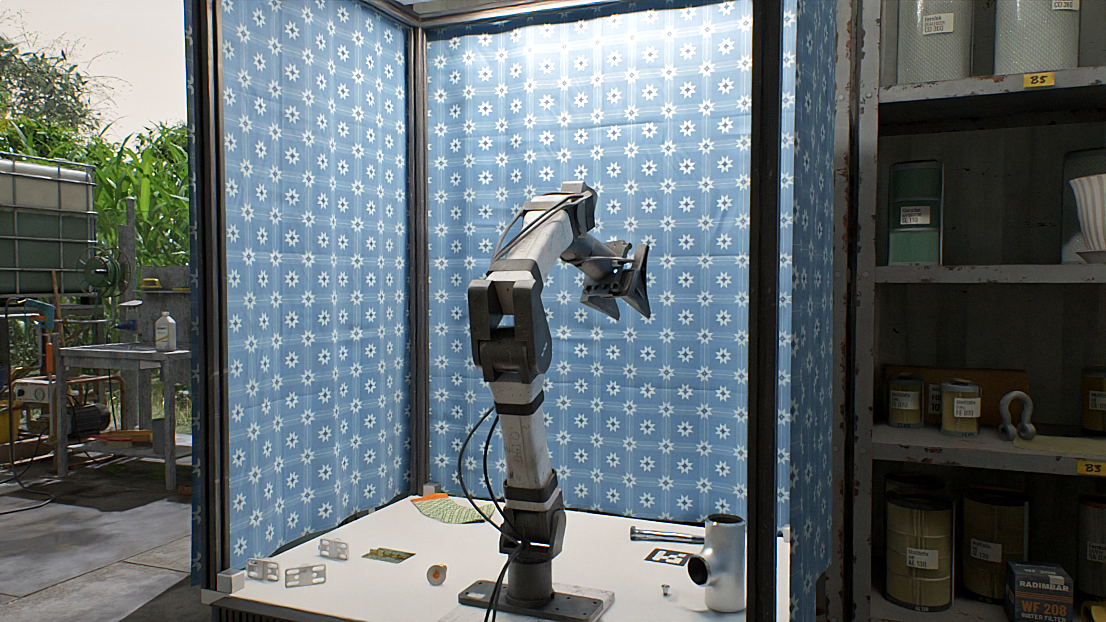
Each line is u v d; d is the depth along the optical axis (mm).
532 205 1171
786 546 1419
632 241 1573
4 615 2935
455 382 1754
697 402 1549
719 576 1115
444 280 1753
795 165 864
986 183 1959
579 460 1650
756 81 875
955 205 2000
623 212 1579
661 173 1552
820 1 1135
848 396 2085
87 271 5620
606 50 1582
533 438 1066
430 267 1756
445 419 1764
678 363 1556
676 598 1184
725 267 1516
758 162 877
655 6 1543
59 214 6194
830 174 1270
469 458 1740
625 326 1585
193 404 1221
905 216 1859
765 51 877
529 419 1054
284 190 1409
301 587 1227
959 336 2000
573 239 1176
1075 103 1814
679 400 1557
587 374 1633
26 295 5947
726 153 1505
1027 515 1753
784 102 1462
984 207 1963
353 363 1598
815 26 1024
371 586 1230
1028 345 1968
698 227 1534
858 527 1694
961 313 1995
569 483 1655
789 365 1473
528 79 1646
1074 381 1925
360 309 1606
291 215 1423
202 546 1220
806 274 1015
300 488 1465
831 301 1306
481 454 1727
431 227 1753
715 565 1112
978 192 1966
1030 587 1625
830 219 1284
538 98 1639
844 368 1693
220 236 1210
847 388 2085
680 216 1544
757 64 874
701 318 1540
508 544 1129
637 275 1277
